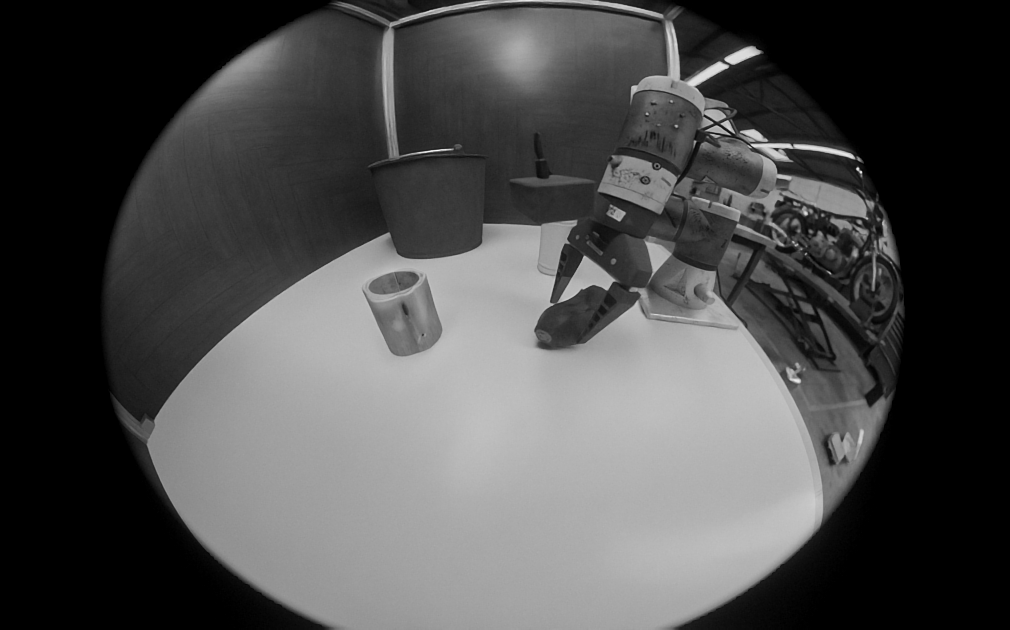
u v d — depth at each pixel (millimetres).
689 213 256
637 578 60
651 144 115
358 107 408
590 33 231
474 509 127
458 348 277
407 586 62
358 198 591
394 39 276
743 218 4232
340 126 396
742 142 116
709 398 195
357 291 402
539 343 284
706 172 154
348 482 133
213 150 128
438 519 117
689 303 322
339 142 425
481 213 533
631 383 226
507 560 90
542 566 84
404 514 118
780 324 1316
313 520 93
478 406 210
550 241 393
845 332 1069
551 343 249
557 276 285
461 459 164
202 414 137
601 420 192
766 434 136
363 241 674
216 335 255
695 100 76
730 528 69
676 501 112
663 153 115
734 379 210
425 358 262
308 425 172
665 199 145
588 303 263
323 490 120
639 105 102
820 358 877
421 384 230
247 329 298
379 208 703
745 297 1723
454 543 101
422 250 506
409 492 134
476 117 539
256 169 248
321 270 510
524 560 90
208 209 184
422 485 141
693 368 235
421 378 237
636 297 178
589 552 90
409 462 158
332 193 487
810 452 87
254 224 301
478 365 254
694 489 116
